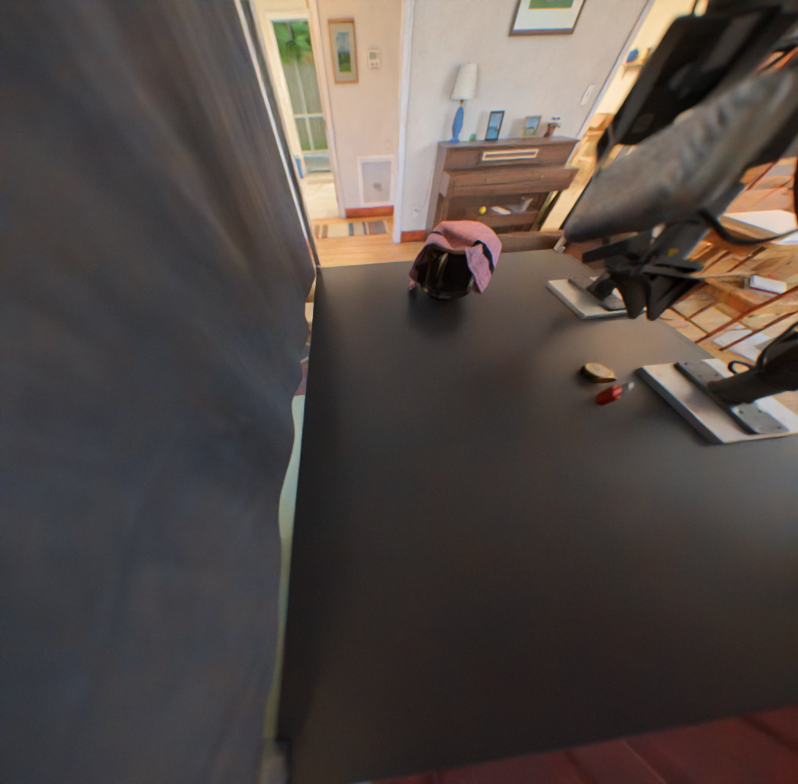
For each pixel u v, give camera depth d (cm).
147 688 12.8
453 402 45.9
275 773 20.4
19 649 8.8
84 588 11.2
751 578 28.6
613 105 366.5
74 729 9.7
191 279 22.1
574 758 36.6
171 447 17.4
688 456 38.0
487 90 191.5
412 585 29.3
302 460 39.7
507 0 156.3
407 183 242.6
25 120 11.4
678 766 33.7
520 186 211.2
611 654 25.2
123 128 15.9
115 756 10.9
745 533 31.4
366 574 30.1
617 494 34.9
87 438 12.4
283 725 23.0
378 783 36.3
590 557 30.5
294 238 59.8
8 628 8.7
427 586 29.2
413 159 225.8
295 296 51.5
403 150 217.9
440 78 183.2
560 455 38.8
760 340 170.5
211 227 24.3
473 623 27.1
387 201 342.5
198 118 24.2
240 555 23.2
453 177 199.6
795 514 32.6
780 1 18.6
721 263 242.5
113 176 15.6
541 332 57.7
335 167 301.4
